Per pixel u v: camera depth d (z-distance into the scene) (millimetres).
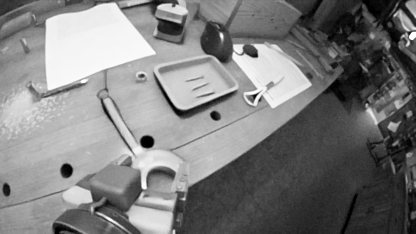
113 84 233
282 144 1444
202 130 240
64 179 137
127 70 257
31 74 182
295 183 1235
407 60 1966
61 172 143
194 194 964
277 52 502
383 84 3080
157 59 294
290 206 1089
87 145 172
